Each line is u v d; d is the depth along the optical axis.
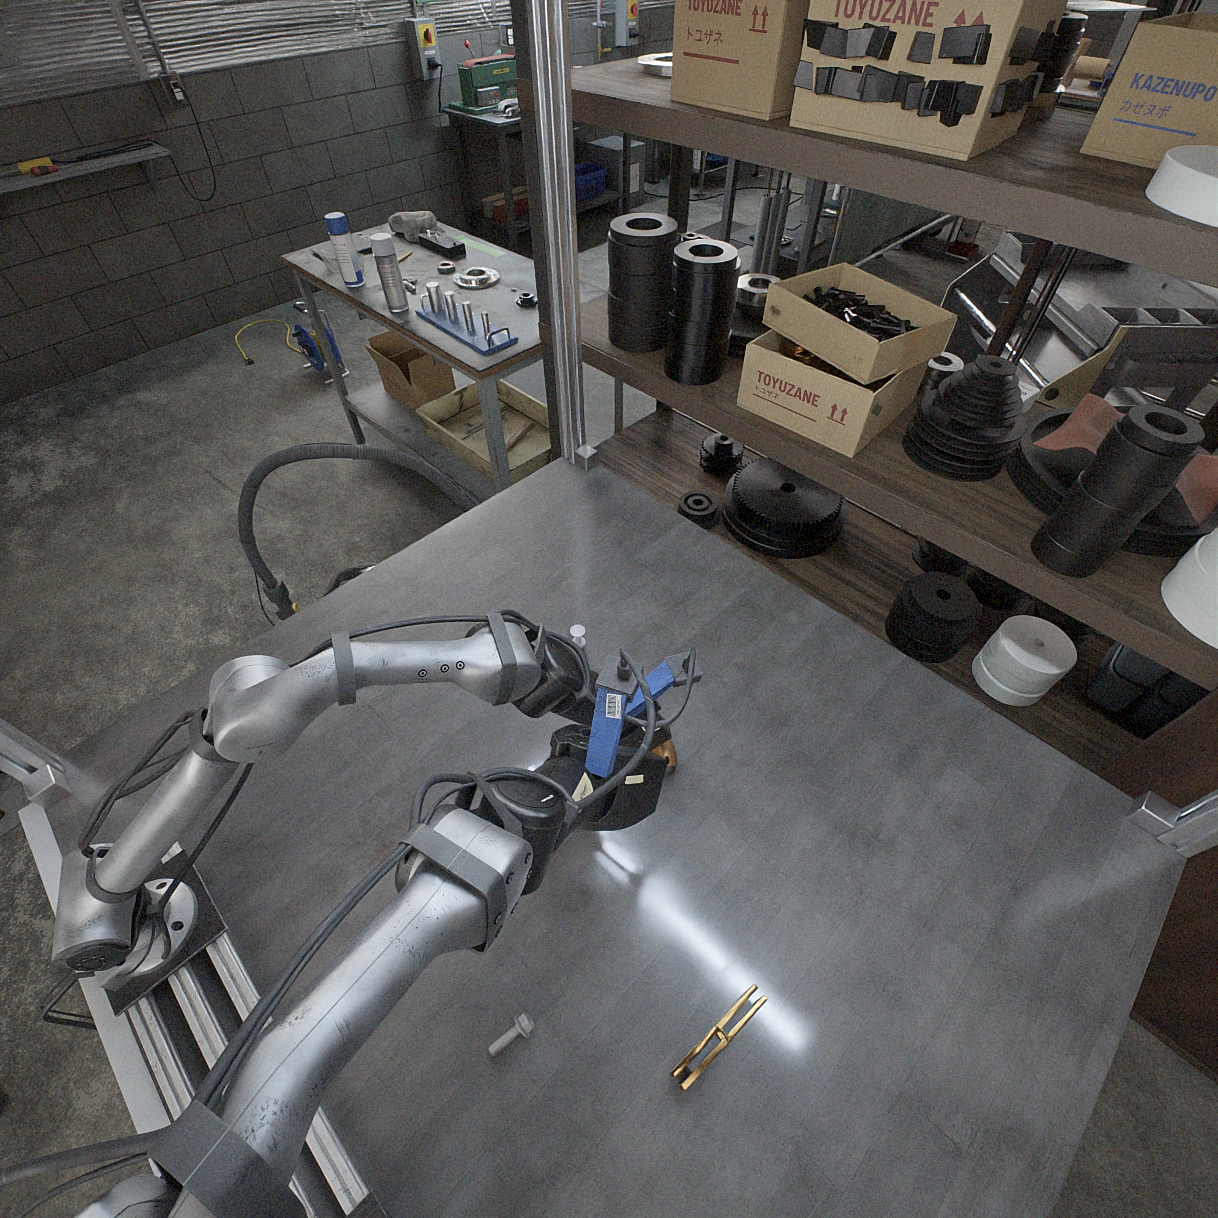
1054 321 1.650
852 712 0.922
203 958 0.710
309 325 3.687
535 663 0.600
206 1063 0.644
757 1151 0.598
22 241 2.876
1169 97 0.722
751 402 1.234
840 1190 0.577
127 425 3.012
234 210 3.433
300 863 0.782
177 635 2.149
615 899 0.754
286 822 0.817
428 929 0.334
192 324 3.596
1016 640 1.274
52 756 0.860
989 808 0.824
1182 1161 1.222
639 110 1.003
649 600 1.069
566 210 0.960
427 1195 0.577
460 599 1.073
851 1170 0.587
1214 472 1.024
